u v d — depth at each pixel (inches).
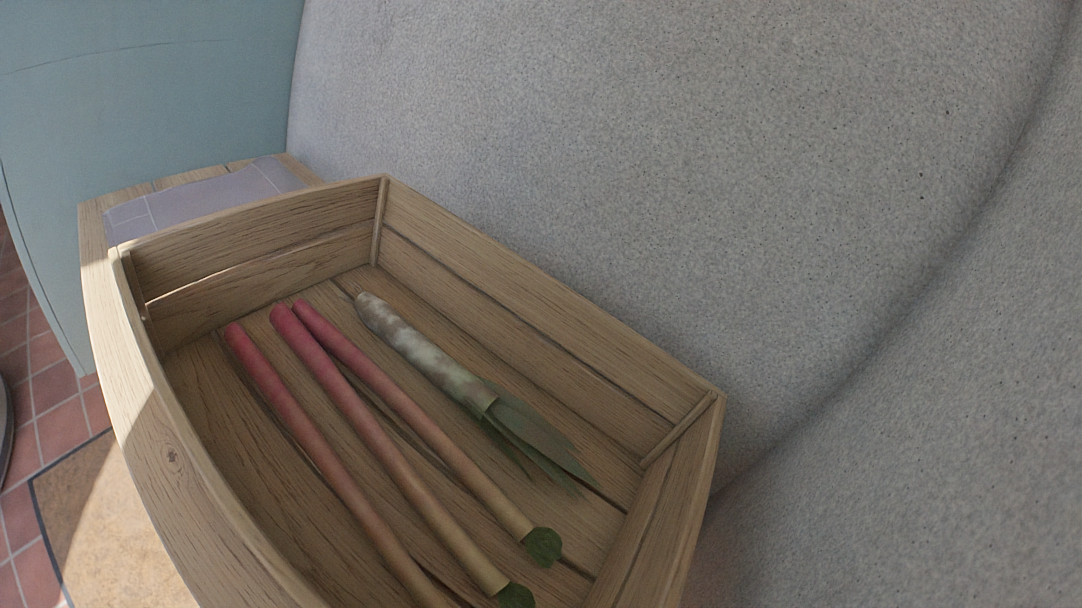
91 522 13.61
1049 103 3.57
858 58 7.53
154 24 11.02
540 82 13.42
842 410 10.46
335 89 19.63
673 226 13.09
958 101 6.08
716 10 9.22
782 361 12.58
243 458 8.35
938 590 3.34
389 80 17.19
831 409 11.20
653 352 11.66
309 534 7.77
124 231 11.57
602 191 14.00
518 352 14.52
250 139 21.87
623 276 14.90
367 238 15.67
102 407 20.00
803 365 12.16
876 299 9.91
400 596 7.55
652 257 13.97
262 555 3.99
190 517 6.65
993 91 5.14
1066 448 2.14
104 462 17.13
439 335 15.03
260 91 20.21
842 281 10.44
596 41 11.68
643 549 8.14
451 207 18.21
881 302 9.84
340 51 18.24
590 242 15.10
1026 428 3.20
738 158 10.97
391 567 7.68
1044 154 3.94
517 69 13.65
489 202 16.92
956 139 6.59
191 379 9.11
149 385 8.40
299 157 24.36
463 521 9.76
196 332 9.97
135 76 11.93
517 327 14.05
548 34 12.40
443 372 12.42
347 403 10.48
